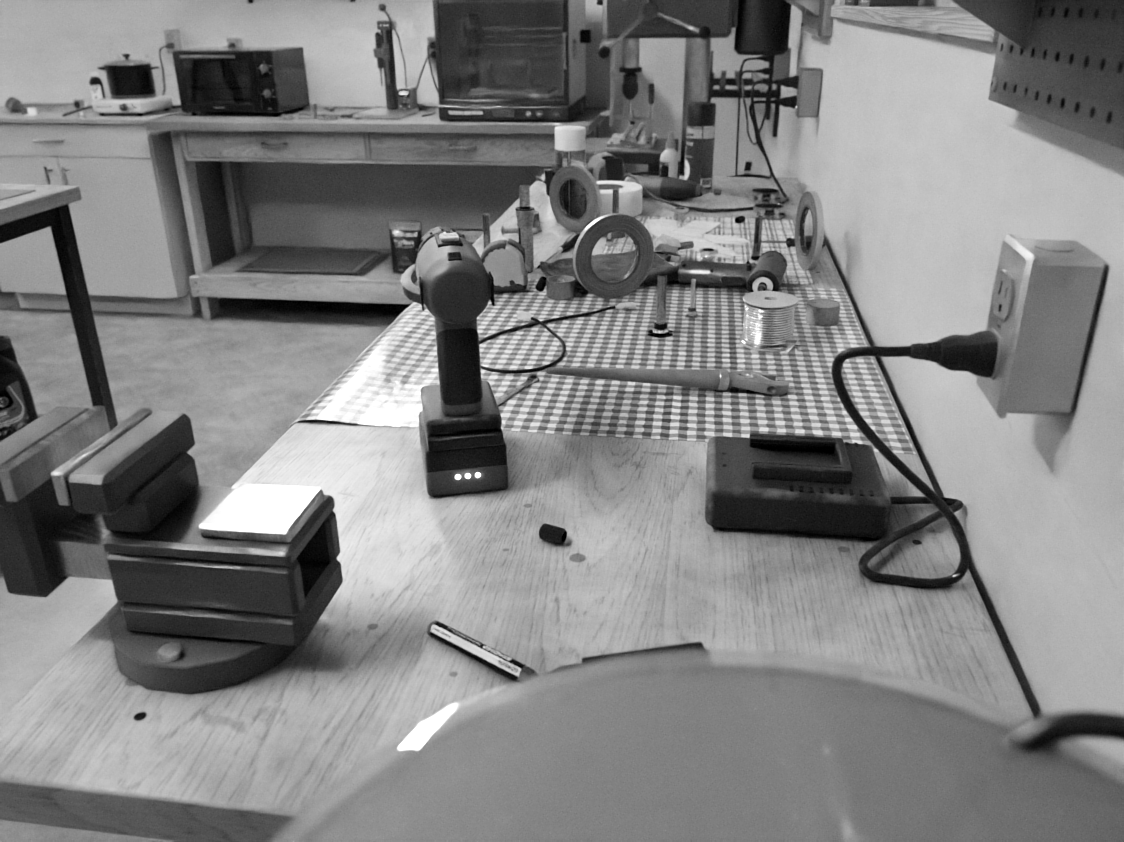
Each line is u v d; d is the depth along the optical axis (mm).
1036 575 640
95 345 2605
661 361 1165
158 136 3986
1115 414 533
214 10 4226
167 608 623
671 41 3991
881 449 663
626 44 2647
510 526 804
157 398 3411
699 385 1061
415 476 891
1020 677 660
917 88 1094
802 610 690
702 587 718
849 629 669
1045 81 603
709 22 2542
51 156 4013
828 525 771
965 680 618
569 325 1297
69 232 2473
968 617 680
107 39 4354
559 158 1829
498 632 669
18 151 4026
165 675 608
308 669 634
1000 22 640
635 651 556
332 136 3787
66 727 586
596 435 969
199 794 535
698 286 1467
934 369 946
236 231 4479
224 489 664
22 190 2388
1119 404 529
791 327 1194
